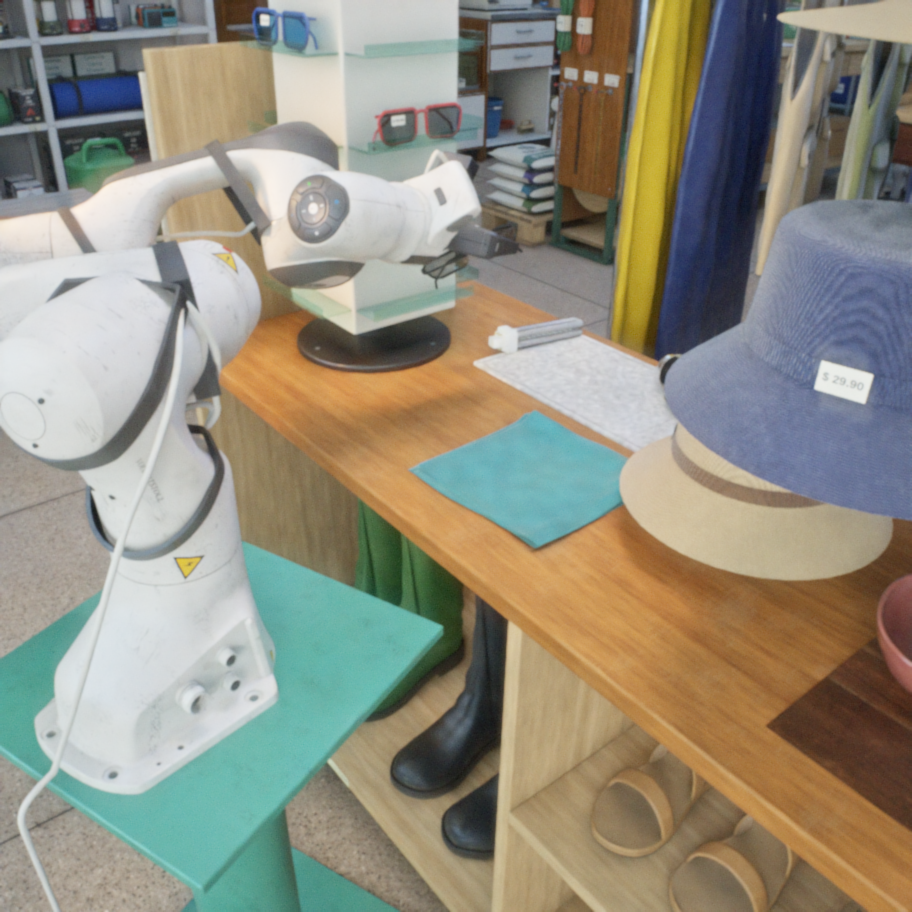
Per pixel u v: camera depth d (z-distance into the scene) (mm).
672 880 926
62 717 736
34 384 543
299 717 775
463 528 938
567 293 3647
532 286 3715
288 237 904
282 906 986
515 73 6064
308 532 1691
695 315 1520
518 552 902
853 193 1210
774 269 550
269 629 873
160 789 706
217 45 1205
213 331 658
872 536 824
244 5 4943
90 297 587
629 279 1567
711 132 1345
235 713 765
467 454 1059
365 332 1321
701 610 827
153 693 707
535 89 5962
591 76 3683
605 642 788
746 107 1455
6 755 737
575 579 865
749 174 1622
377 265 1199
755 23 1384
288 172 929
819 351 519
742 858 907
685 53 1424
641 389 1219
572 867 959
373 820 1471
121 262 658
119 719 698
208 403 711
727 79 1313
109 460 591
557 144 3896
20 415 552
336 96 1073
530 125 5985
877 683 744
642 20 1619
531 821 1010
